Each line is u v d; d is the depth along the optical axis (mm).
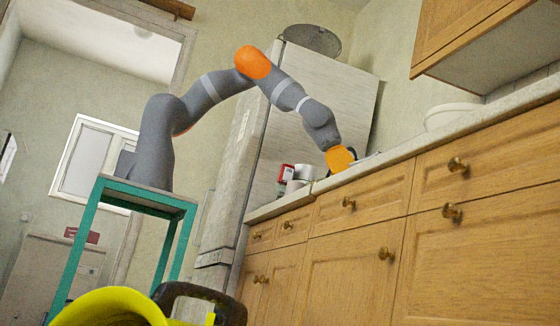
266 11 3694
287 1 3764
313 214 1881
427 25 2119
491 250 1014
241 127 3074
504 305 951
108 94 5676
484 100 2201
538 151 984
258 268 2341
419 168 1327
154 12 3426
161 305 1040
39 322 4556
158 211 2537
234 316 1192
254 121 2816
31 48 5514
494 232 1027
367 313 1358
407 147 1368
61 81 5546
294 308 1792
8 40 5007
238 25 3604
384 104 3068
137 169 2302
